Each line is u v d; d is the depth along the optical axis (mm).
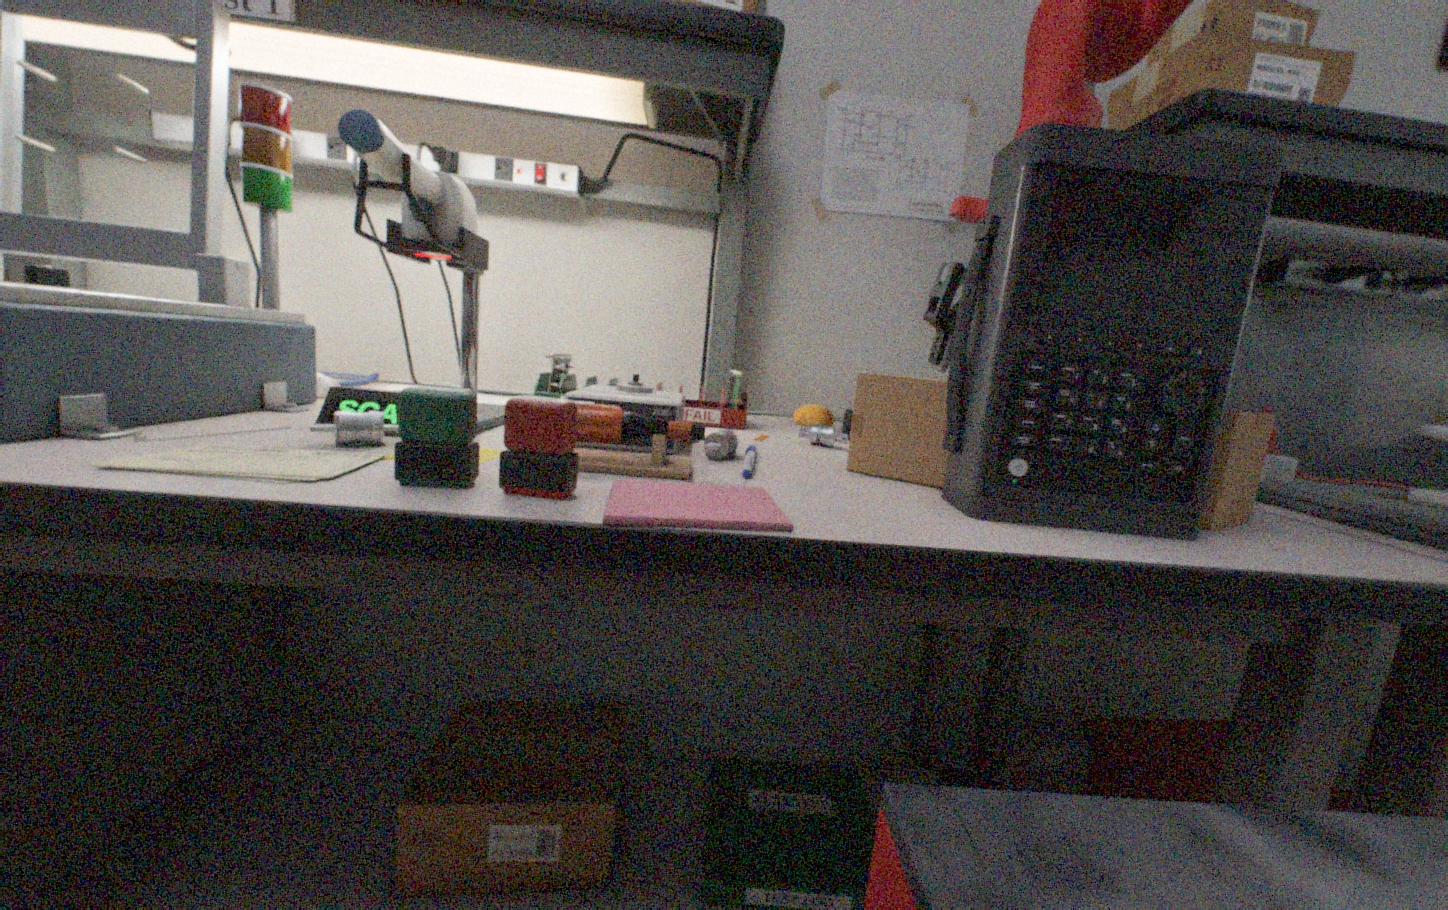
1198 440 408
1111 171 378
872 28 984
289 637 1072
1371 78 1067
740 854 822
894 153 1019
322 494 319
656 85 720
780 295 1044
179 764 724
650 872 822
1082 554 352
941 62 1002
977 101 1017
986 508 411
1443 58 1064
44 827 572
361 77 693
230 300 583
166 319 453
